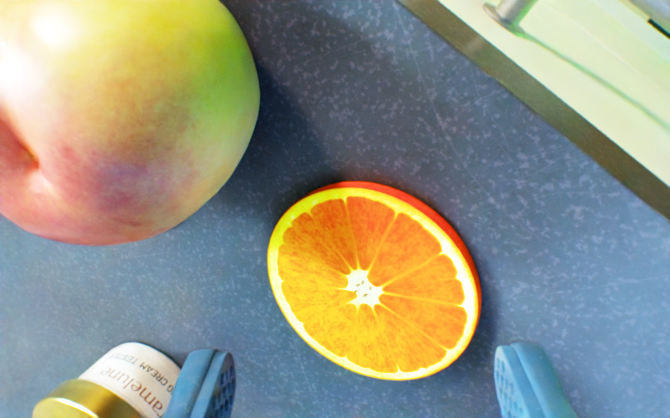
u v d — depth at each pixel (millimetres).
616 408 176
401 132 168
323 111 176
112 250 248
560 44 244
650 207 148
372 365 204
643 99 260
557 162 153
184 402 130
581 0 399
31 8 127
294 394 237
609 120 196
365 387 218
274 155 191
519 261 169
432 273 177
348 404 226
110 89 124
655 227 149
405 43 156
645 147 197
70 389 236
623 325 164
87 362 296
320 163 184
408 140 168
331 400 229
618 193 149
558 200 157
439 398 205
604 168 149
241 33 155
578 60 241
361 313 196
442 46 153
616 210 151
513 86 155
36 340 309
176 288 241
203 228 219
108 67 124
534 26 241
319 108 176
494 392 194
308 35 167
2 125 132
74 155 127
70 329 289
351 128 174
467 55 152
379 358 201
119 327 270
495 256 172
